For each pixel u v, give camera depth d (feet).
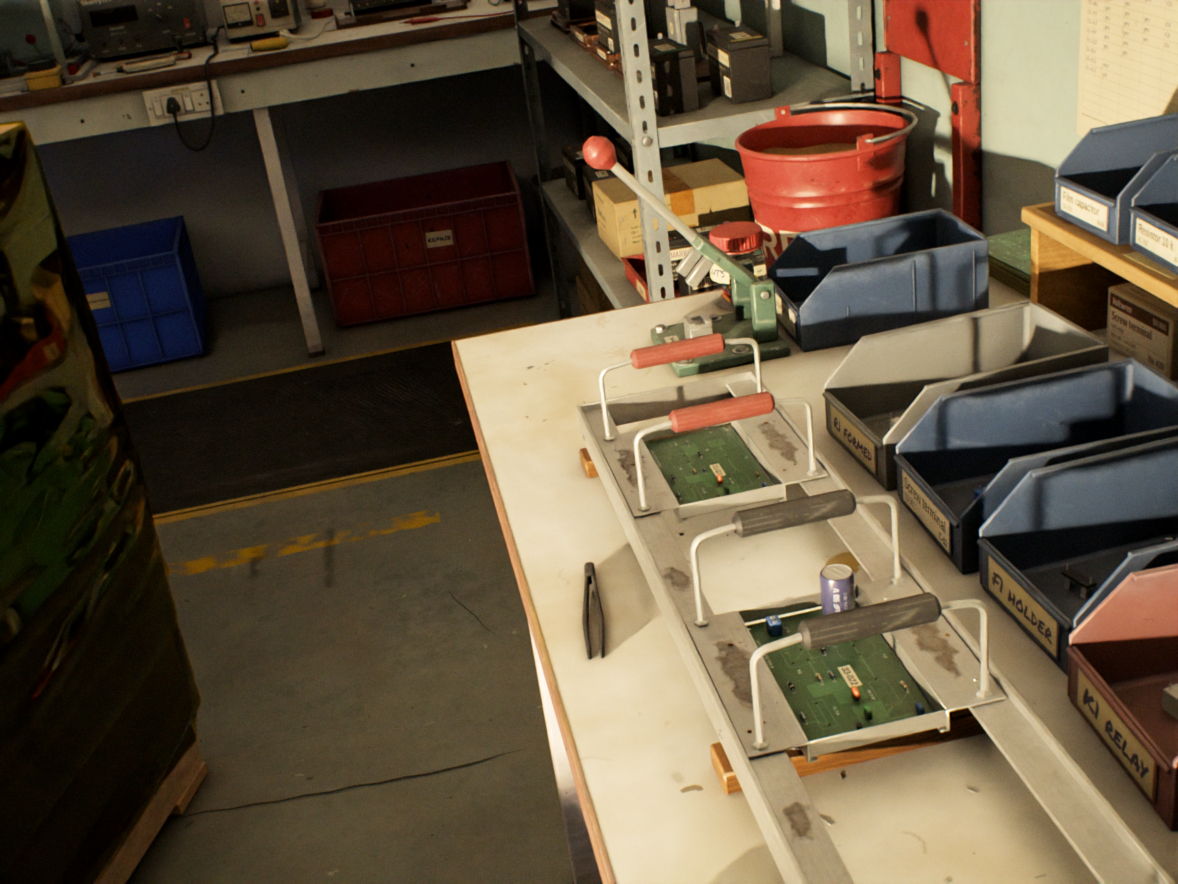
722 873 2.501
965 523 3.211
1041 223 4.166
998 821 2.529
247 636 8.458
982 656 2.576
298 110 14.055
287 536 9.572
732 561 3.466
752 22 8.976
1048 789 2.375
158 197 14.134
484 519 9.423
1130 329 4.184
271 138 11.820
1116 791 2.559
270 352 12.943
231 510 10.050
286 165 13.832
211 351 13.179
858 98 7.012
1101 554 3.244
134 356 12.938
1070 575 3.118
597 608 3.301
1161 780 2.442
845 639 2.474
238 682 8.015
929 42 6.223
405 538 9.325
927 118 6.513
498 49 11.830
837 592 2.872
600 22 8.684
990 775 2.642
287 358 12.740
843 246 4.894
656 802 2.695
